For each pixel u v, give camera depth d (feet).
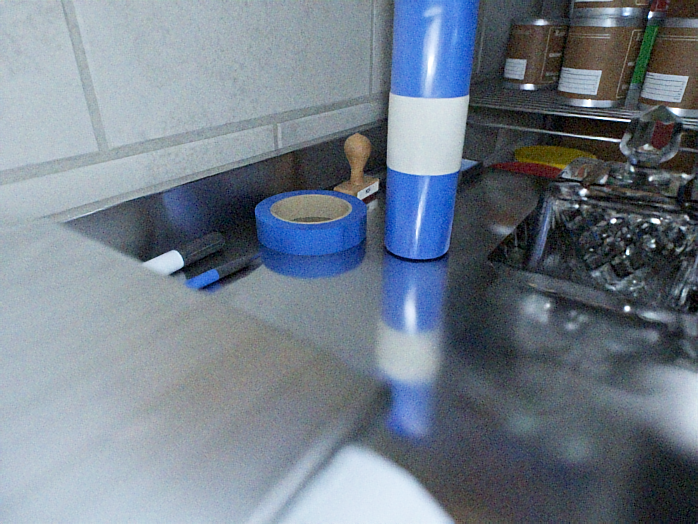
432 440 0.791
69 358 0.445
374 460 0.428
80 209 1.191
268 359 0.446
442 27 1.079
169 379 0.421
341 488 0.397
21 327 0.489
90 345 0.463
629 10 2.014
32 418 0.379
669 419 0.836
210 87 1.469
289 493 0.324
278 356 0.450
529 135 4.641
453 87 1.149
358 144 1.713
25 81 1.059
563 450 0.774
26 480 0.328
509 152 4.237
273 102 1.704
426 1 1.061
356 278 1.281
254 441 0.360
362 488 0.398
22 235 0.694
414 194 1.277
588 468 0.743
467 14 1.084
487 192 1.924
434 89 1.143
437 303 1.171
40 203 1.157
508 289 1.234
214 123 1.520
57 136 1.145
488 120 3.566
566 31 2.629
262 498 0.317
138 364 0.438
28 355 0.449
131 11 1.210
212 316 0.510
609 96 2.180
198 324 0.496
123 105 1.262
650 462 0.754
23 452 0.349
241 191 1.578
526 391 0.896
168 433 0.366
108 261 0.622
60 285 0.566
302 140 1.887
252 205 1.639
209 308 0.523
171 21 1.304
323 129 1.977
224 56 1.478
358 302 1.173
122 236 1.268
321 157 1.881
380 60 2.190
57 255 0.637
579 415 0.843
